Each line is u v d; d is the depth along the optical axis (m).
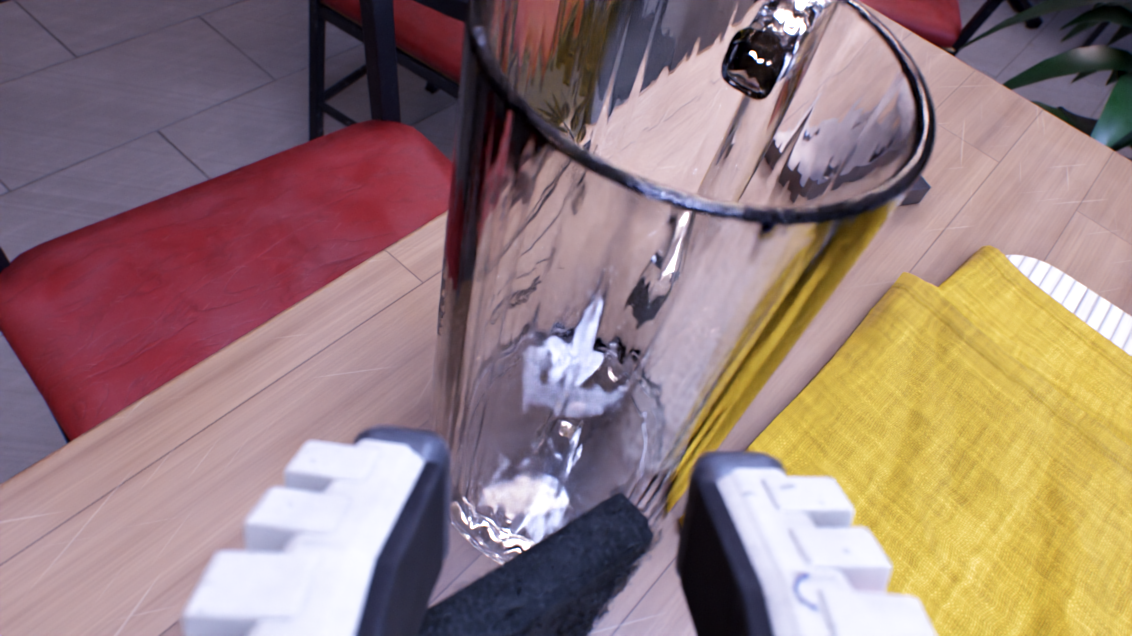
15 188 1.550
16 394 1.303
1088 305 0.335
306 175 0.688
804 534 0.097
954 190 0.373
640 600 0.226
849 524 0.104
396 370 0.255
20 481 0.212
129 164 1.641
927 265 0.337
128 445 0.224
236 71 1.875
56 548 0.204
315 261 0.627
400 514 0.097
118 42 1.856
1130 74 1.231
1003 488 0.263
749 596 0.089
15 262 0.587
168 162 1.665
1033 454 0.274
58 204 1.546
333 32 2.035
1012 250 0.355
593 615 0.178
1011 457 0.272
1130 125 1.129
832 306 0.311
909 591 0.234
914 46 0.448
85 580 0.201
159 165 1.655
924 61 0.440
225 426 0.233
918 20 1.724
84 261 0.593
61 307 0.567
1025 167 0.397
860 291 0.320
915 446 0.266
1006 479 0.266
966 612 0.233
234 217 0.643
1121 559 0.255
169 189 1.622
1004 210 0.372
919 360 0.291
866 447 0.262
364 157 0.714
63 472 0.216
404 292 0.275
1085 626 0.238
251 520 0.091
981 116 0.418
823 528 0.098
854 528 0.099
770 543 0.096
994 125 0.415
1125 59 1.196
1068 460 0.276
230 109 1.795
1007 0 2.923
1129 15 1.167
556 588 0.135
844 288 0.319
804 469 0.253
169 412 0.232
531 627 0.139
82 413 0.528
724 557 0.096
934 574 0.239
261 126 1.782
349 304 0.267
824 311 0.309
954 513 0.253
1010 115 0.424
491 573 0.134
